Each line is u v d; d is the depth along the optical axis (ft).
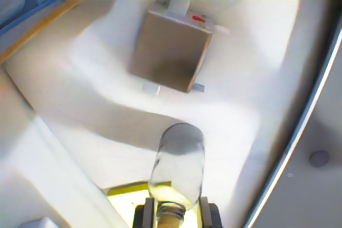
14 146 0.859
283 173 0.877
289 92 0.830
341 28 0.633
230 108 0.880
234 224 1.135
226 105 0.876
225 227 1.149
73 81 0.896
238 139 0.930
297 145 0.819
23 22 0.359
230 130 0.917
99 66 0.860
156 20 0.673
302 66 0.786
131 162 1.029
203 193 1.064
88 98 0.920
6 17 0.398
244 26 0.754
